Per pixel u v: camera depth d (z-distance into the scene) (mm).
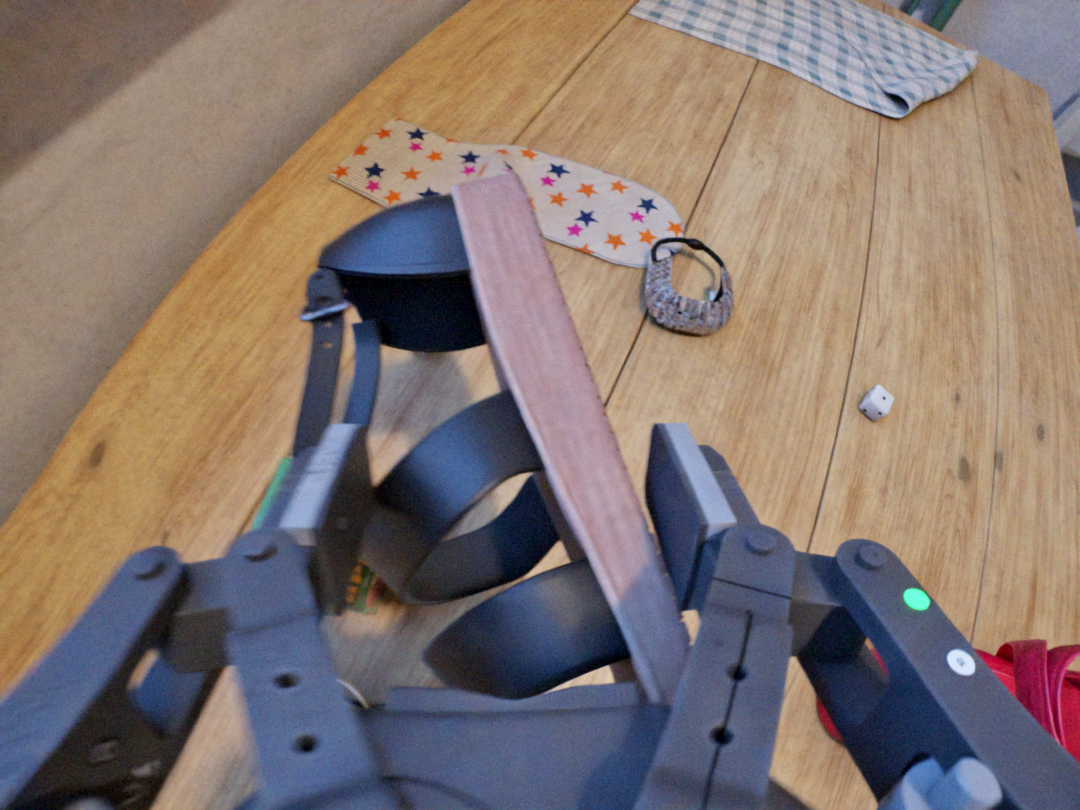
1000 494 368
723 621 67
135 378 325
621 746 58
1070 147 788
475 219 160
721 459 118
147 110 290
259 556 79
